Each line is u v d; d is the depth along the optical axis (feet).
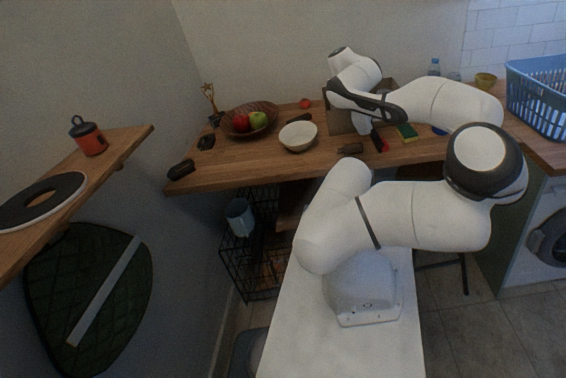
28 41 1.687
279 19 3.597
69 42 1.955
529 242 3.409
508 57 4.226
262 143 3.324
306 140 3.269
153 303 2.472
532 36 4.095
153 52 2.886
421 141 3.117
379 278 2.067
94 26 2.183
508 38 4.067
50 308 1.522
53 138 1.768
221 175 2.872
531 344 3.483
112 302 1.855
